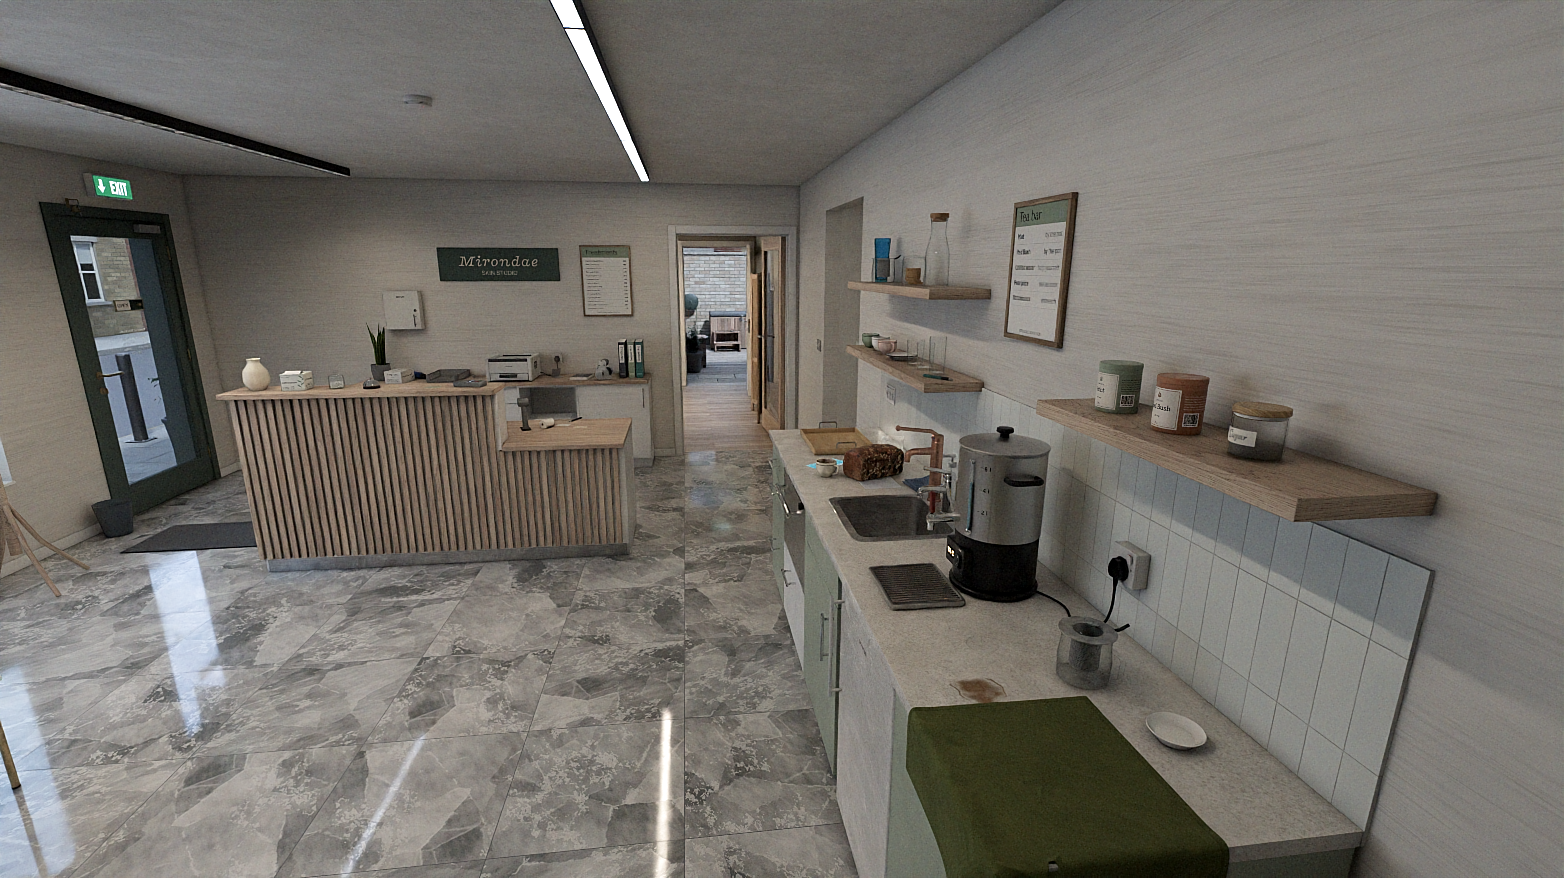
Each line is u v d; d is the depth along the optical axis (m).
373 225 5.739
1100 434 1.375
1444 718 0.959
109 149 4.277
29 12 1.951
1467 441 0.921
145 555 4.260
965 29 2.076
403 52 2.317
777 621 3.497
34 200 4.222
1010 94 2.171
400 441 3.902
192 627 3.417
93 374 4.610
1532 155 0.841
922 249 3.016
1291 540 1.189
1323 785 1.140
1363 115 1.049
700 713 2.775
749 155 4.457
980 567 1.803
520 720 2.728
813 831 2.197
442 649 3.231
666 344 6.292
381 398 3.854
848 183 4.325
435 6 1.904
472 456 3.997
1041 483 1.689
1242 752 1.246
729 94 2.874
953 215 2.658
